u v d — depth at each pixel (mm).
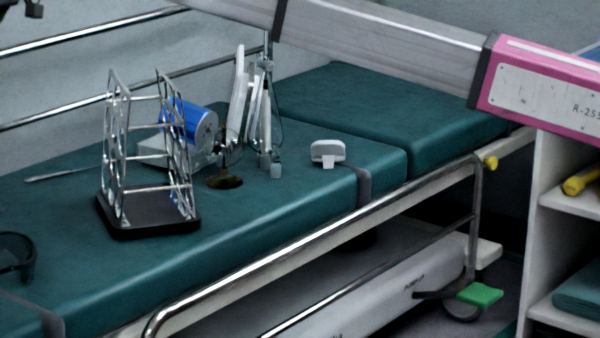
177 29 2936
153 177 2395
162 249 2069
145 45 2858
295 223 2302
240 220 2198
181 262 2055
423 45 1768
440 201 3699
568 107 1723
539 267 2945
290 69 3353
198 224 2147
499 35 1793
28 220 2174
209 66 2910
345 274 2804
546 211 2894
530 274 2909
